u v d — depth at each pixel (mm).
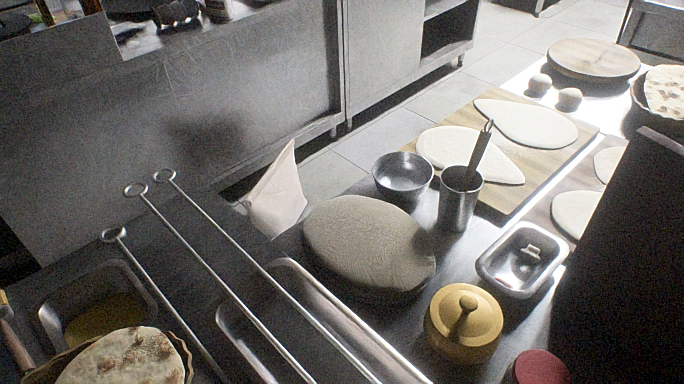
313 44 2112
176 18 1681
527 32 3469
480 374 687
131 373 586
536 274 810
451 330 663
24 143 1444
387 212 869
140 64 1539
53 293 761
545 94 1251
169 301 744
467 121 1136
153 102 1681
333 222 852
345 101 2399
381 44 2372
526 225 849
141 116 1675
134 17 1769
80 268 802
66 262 813
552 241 824
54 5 2800
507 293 742
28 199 1539
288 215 2034
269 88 2060
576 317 750
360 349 644
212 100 1877
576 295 749
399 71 2598
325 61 2220
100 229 1789
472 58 3198
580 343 717
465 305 656
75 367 601
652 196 568
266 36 1908
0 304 736
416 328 747
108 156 1663
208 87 1834
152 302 740
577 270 726
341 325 657
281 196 1967
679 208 544
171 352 597
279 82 2082
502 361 700
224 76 1861
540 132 1081
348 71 2294
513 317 755
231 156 2100
